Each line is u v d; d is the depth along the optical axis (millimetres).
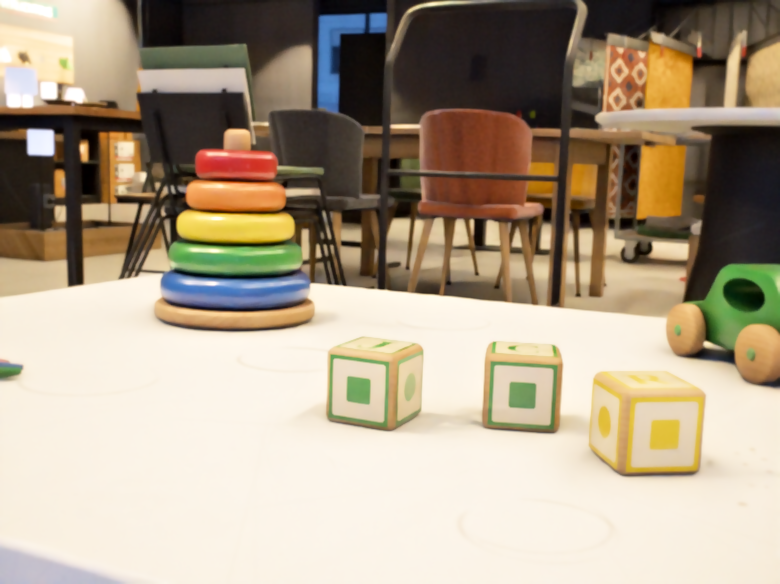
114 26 11118
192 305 609
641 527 297
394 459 357
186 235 621
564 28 10112
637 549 280
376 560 266
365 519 296
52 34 10212
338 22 5076
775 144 2278
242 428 391
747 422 426
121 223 5993
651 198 8910
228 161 612
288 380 477
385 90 2980
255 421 401
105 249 5431
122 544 271
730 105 8608
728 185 2350
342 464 349
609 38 8682
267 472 337
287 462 349
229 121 2600
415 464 351
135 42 11482
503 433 396
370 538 281
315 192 2984
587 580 258
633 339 624
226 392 449
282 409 422
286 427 394
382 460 355
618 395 345
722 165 2367
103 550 267
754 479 347
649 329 666
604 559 272
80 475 328
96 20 10836
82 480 323
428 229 3436
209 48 2600
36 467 334
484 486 330
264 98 11861
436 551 273
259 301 607
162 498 308
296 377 484
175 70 2644
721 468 359
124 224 5983
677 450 346
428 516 300
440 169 3377
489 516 302
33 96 10073
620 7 9831
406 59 10955
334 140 3577
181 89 2663
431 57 10816
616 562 270
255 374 488
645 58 9155
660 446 344
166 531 281
